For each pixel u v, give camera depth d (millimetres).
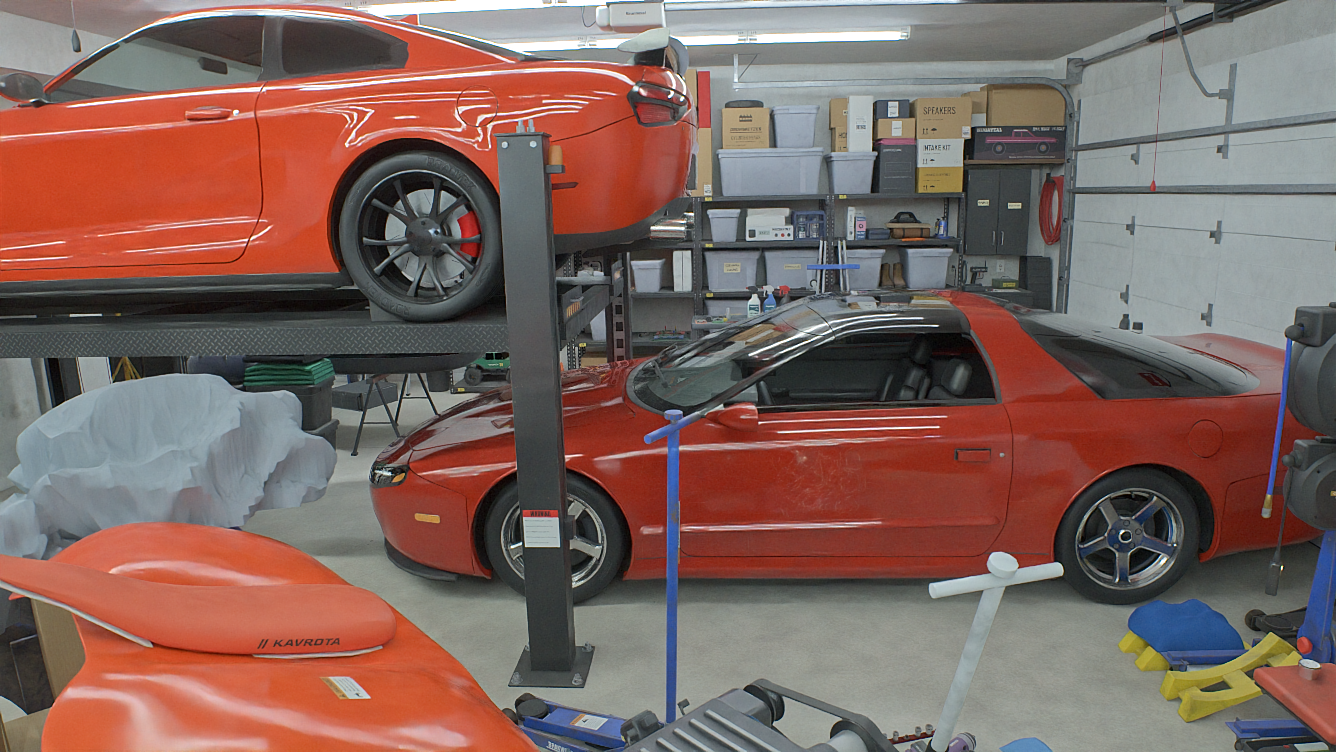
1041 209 7851
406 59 3289
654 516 3626
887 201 8048
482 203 3219
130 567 1561
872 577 3667
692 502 3614
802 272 7787
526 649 3422
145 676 1169
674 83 3486
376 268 3335
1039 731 2818
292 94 3213
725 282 7855
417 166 3212
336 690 1201
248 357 5565
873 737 1251
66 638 1821
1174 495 3513
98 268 3407
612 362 5191
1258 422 3430
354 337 3345
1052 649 3332
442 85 3124
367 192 3250
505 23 5721
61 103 3368
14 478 2005
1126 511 3665
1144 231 5969
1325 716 2223
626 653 3402
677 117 3478
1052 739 2772
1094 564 3774
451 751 1166
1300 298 4281
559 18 5616
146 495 1916
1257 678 2466
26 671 1991
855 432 3549
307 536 4662
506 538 3770
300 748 1045
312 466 2228
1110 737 2766
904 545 3609
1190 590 3774
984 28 6176
